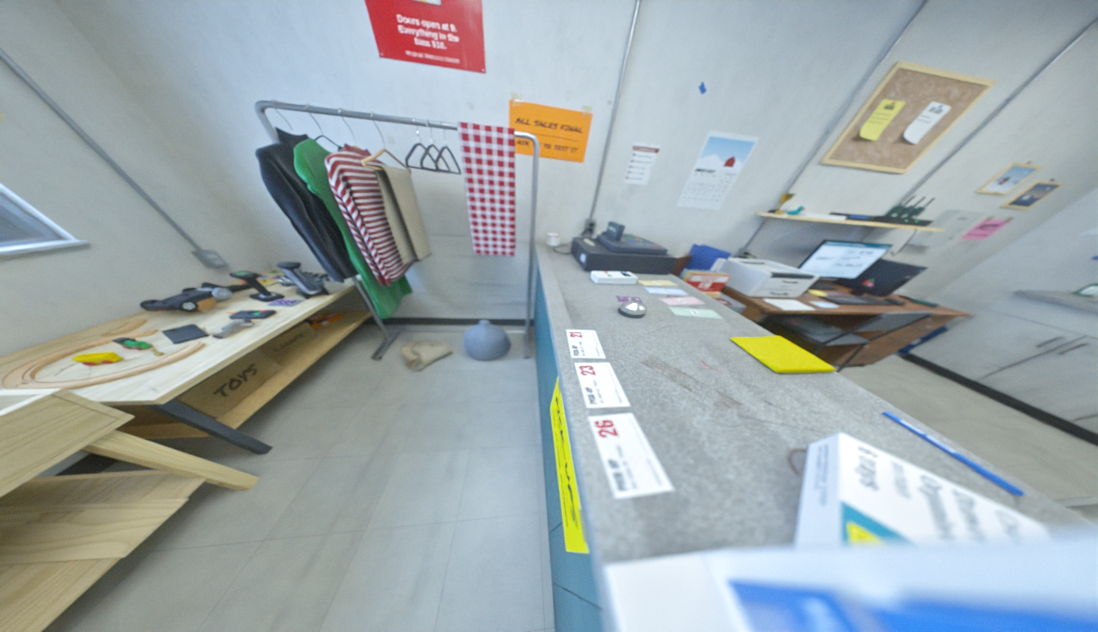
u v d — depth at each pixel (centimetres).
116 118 94.3
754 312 142.5
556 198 140.8
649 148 127.0
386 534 83.0
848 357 183.3
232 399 97.4
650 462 32.4
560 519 58.5
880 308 148.8
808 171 142.8
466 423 123.4
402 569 75.9
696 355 55.9
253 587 70.3
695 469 32.1
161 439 104.4
